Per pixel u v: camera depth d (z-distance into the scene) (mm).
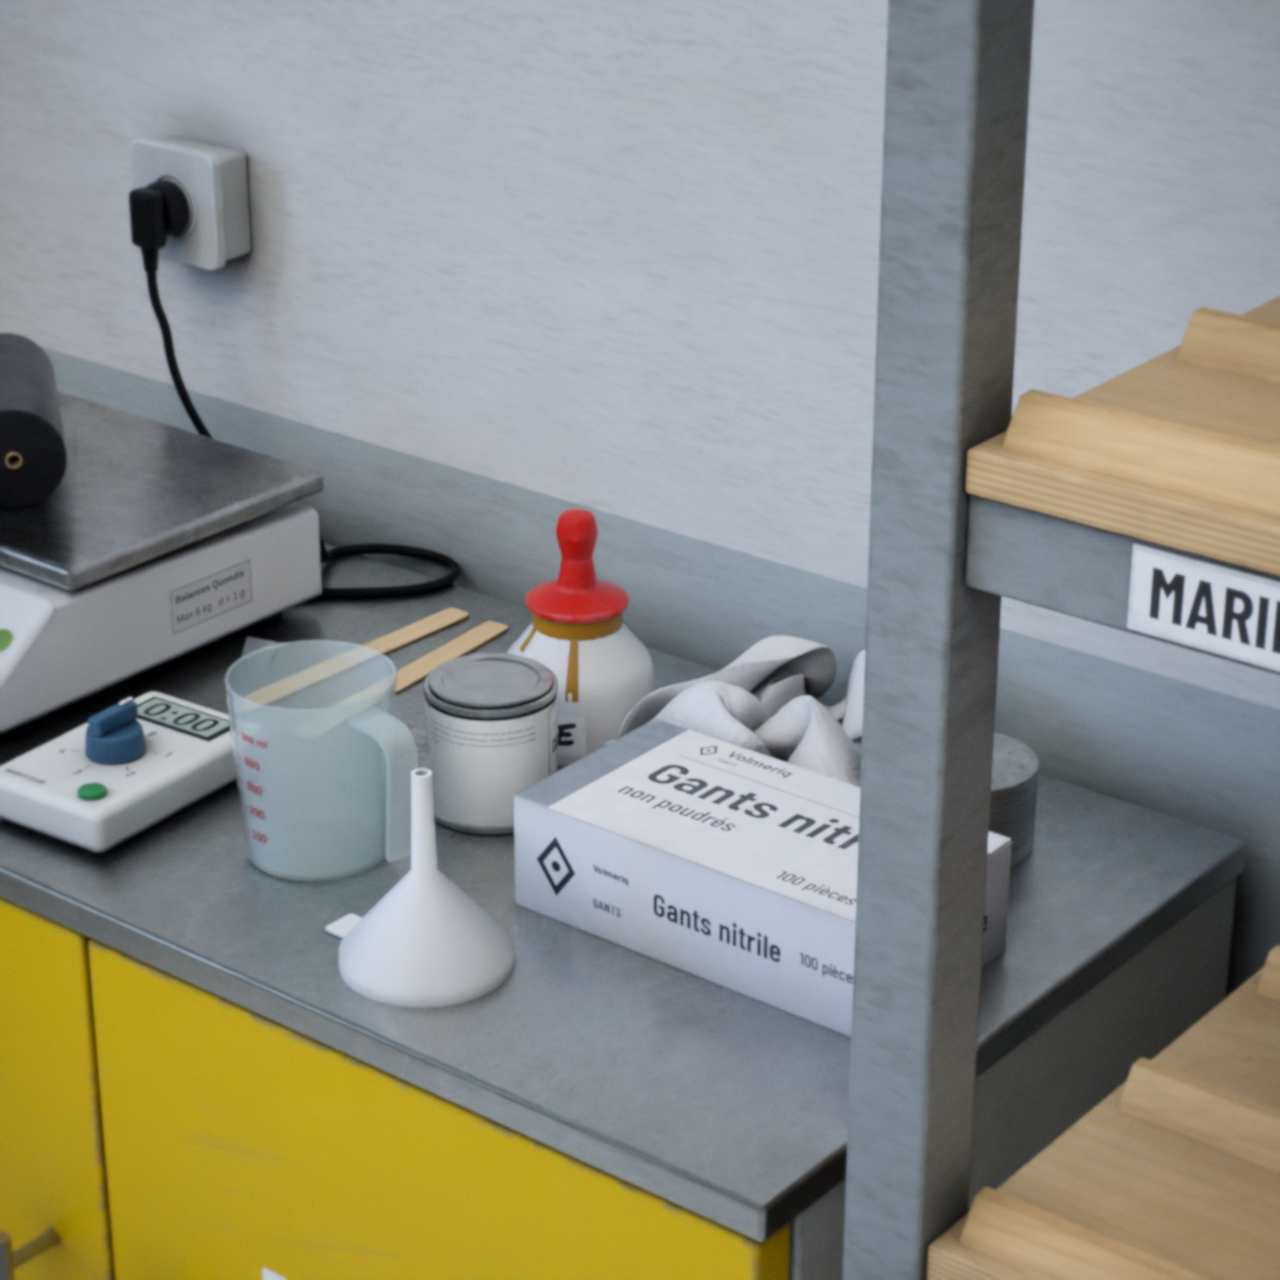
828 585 1824
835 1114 1404
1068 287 1649
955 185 1091
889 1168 1269
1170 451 1094
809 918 1459
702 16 1748
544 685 1655
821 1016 1475
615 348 1872
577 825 1541
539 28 1829
